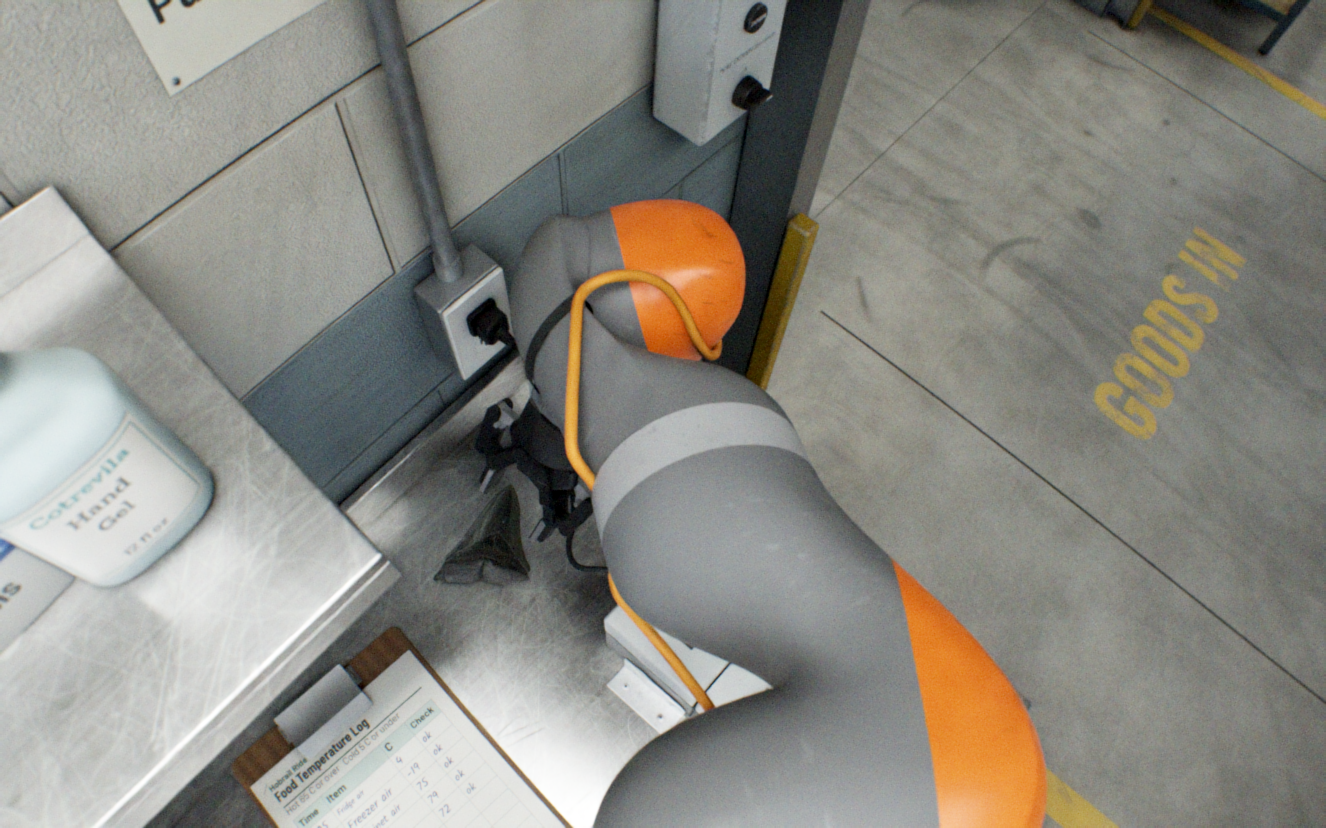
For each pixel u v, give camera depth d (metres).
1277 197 2.512
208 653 0.332
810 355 2.106
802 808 0.318
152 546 0.337
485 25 0.590
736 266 0.590
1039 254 2.310
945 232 2.322
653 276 0.543
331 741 0.798
